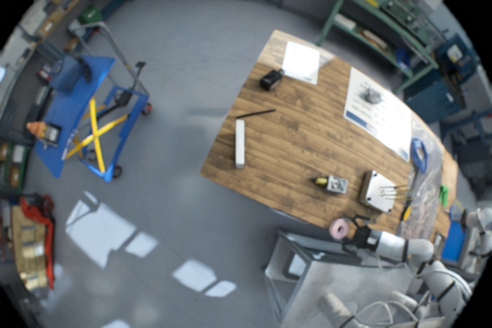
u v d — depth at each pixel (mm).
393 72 1586
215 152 580
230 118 594
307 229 1376
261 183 567
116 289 1280
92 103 832
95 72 749
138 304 1266
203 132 1477
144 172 1436
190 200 1408
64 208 1382
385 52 1165
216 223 1385
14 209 772
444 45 576
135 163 1446
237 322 1259
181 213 1394
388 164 575
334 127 592
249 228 1380
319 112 598
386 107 606
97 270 1302
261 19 1669
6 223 865
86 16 1275
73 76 712
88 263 1307
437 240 516
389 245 362
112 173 1293
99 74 745
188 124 1487
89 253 1325
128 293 1280
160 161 1448
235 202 1406
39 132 635
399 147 582
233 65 1565
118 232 1365
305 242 1219
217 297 1298
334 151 580
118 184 1422
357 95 609
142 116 1502
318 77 619
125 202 1402
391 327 226
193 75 1552
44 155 686
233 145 582
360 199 546
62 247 1315
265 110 598
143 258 1339
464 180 1406
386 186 485
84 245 1335
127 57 1611
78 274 1278
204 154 1454
